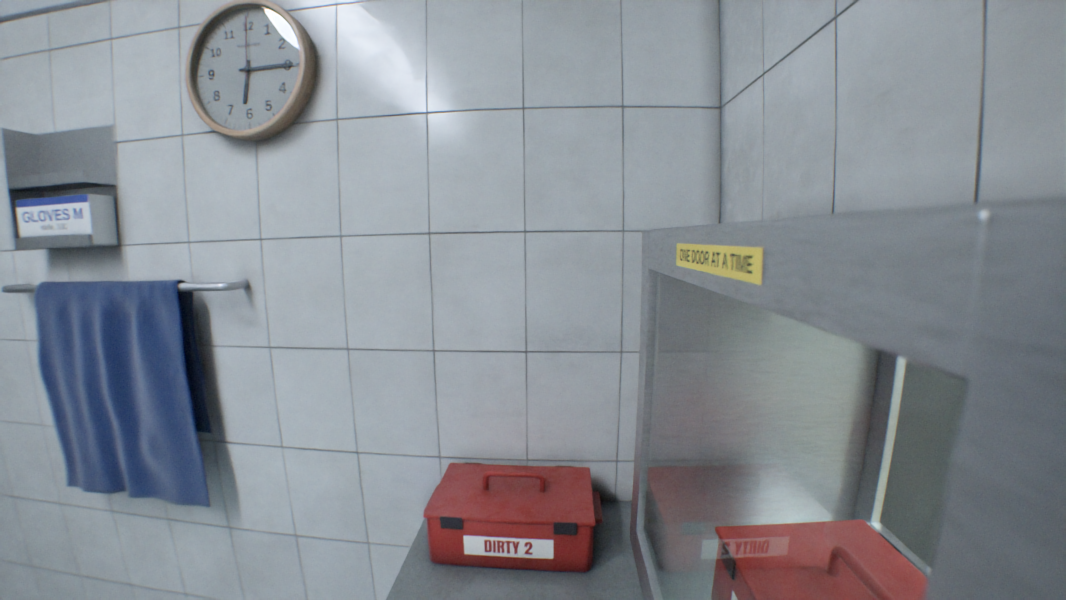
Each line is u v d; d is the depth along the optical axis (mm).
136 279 1021
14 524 1180
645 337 621
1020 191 272
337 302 986
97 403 979
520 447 1002
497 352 974
